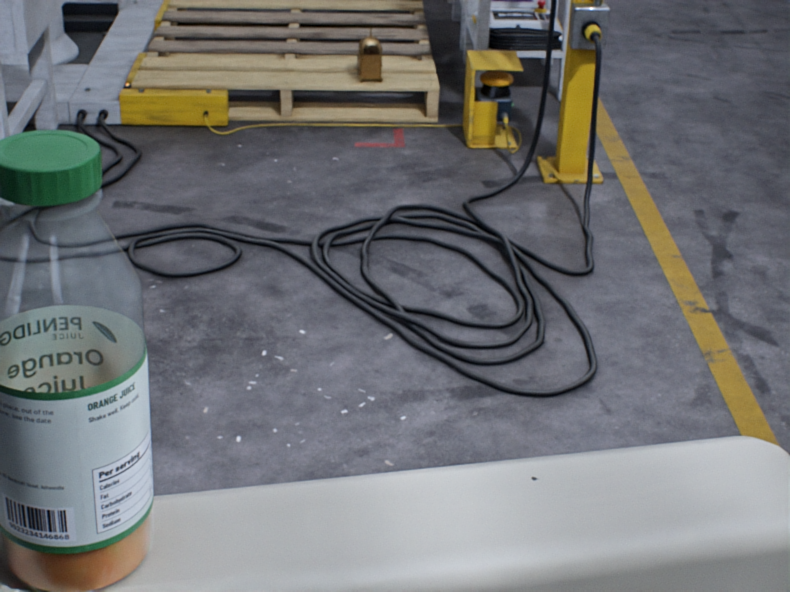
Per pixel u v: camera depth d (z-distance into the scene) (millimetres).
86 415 467
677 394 2710
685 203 3600
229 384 2702
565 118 3655
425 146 3933
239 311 2983
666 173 3792
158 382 2701
